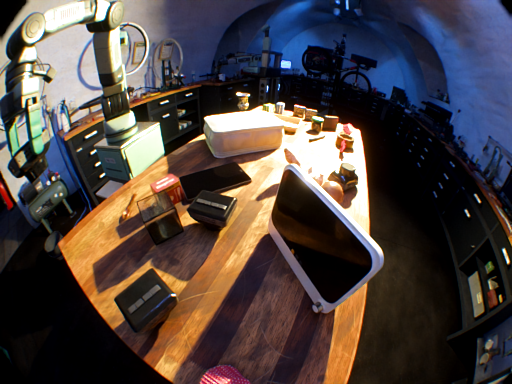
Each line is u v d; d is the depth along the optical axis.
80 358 0.425
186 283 0.314
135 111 1.834
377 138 3.673
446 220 1.324
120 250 0.340
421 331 0.770
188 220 0.437
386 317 0.920
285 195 0.342
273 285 0.331
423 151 2.164
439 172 1.644
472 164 1.278
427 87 2.791
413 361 0.607
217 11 2.043
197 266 0.346
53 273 0.788
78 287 0.817
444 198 1.449
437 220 1.700
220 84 2.380
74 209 1.381
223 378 0.153
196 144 0.758
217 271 0.343
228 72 4.305
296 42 5.136
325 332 0.258
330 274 0.255
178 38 2.016
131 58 1.589
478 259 0.734
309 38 4.881
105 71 0.369
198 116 2.620
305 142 0.850
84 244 0.323
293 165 0.318
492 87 0.672
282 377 0.196
